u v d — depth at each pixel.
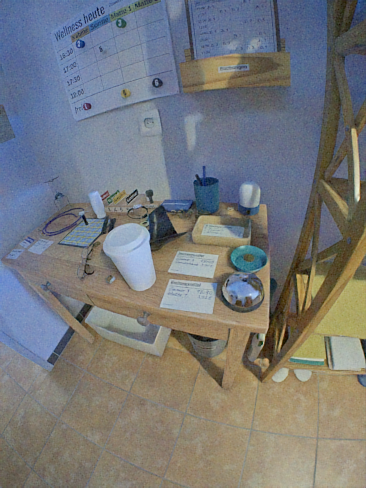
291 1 0.237
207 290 0.390
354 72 0.290
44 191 0.905
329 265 0.580
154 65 0.436
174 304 0.376
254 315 0.329
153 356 1.009
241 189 0.542
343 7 0.162
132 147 0.653
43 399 0.828
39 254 0.598
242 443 0.611
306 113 0.410
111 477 0.540
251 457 0.557
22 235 0.816
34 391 0.863
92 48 0.426
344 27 0.177
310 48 0.299
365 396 0.597
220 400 0.780
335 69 0.239
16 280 0.797
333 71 0.250
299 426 0.606
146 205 0.706
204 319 0.346
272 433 0.616
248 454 0.570
